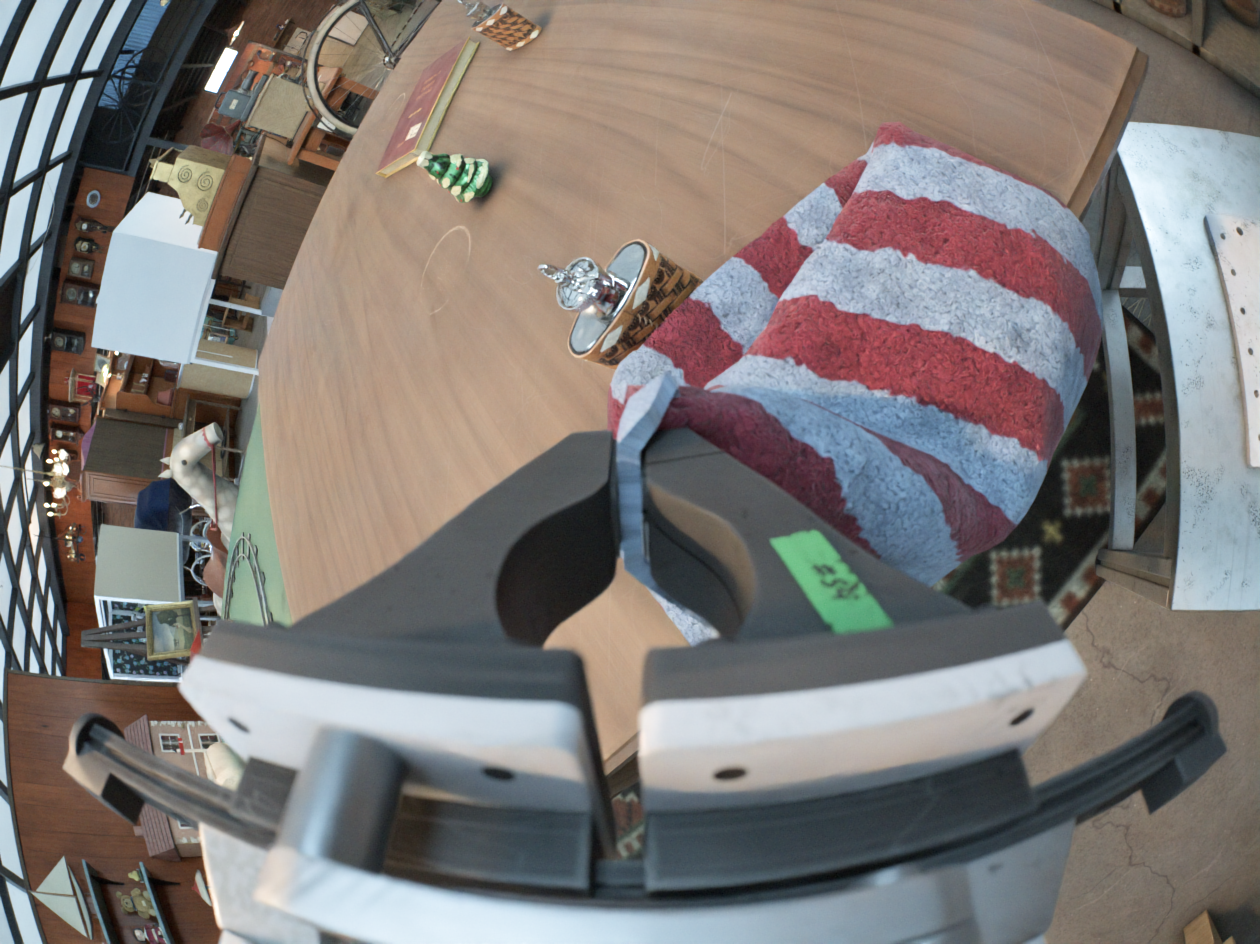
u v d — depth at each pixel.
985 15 0.133
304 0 5.370
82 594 6.377
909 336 0.143
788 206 0.200
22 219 2.081
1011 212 0.125
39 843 0.856
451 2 0.588
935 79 0.154
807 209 0.167
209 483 1.266
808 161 0.194
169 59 3.120
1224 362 0.216
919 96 0.160
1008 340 0.128
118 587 2.944
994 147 0.141
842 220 0.152
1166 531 0.280
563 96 0.318
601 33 0.303
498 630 0.059
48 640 4.597
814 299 0.155
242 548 0.922
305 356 0.633
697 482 0.087
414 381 0.387
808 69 0.195
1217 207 0.198
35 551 4.300
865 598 0.059
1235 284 0.194
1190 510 0.239
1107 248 0.423
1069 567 0.628
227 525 1.348
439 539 0.076
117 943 0.802
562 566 0.087
